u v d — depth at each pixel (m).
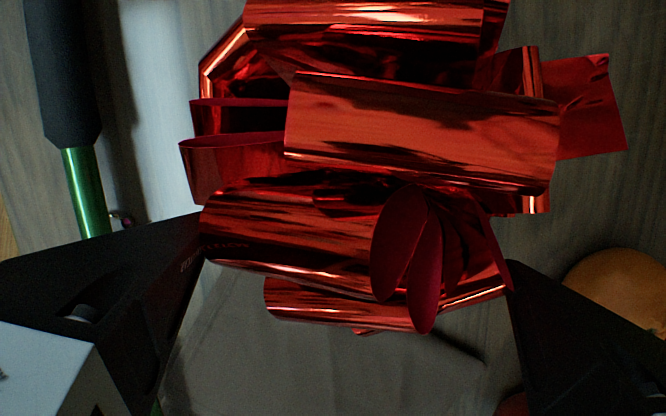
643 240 0.198
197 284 0.222
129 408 0.069
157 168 0.201
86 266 0.074
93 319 0.061
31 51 0.156
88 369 0.052
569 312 0.089
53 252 0.077
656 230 0.196
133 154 0.199
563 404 0.080
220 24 0.177
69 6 0.155
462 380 0.224
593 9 0.164
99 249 0.082
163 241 0.091
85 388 0.052
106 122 0.195
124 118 0.194
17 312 0.057
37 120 0.196
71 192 0.178
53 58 0.155
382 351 0.224
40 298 0.062
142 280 0.073
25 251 0.223
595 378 0.072
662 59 0.168
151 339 0.078
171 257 0.084
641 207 0.193
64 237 0.218
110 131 0.196
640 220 0.195
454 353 0.216
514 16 0.168
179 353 0.236
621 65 0.171
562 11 0.166
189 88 0.187
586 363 0.075
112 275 0.074
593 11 0.164
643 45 0.167
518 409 0.206
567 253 0.203
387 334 0.216
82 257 0.077
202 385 0.242
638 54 0.168
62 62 0.157
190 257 0.095
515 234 0.202
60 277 0.069
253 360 0.232
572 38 0.169
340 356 0.228
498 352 0.226
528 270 0.111
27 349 0.050
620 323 0.087
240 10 0.174
